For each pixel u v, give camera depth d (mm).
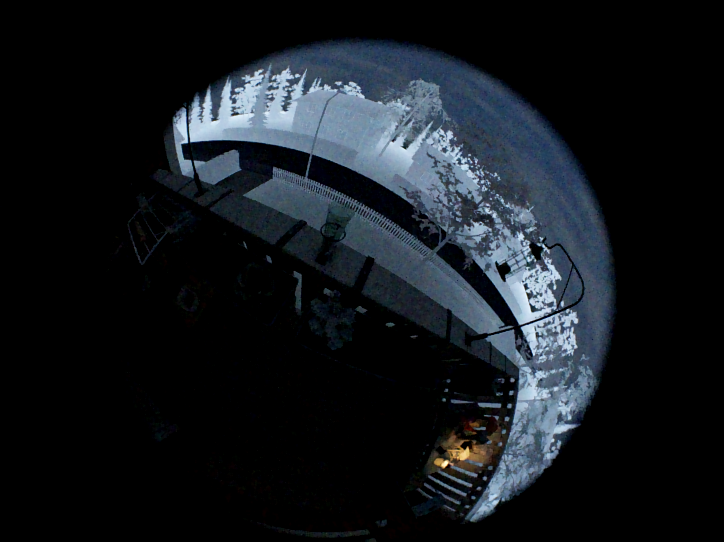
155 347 435
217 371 792
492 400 860
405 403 1354
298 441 818
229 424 616
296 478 406
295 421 910
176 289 783
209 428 472
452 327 506
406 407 1336
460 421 743
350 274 411
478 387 563
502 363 632
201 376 682
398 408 1303
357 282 406
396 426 1196
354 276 414
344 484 477
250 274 336
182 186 229
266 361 1046
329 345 306
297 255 369
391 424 1192
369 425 1120
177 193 221
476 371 650
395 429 1175
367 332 511
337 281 393
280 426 832
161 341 515
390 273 474
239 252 405
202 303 632
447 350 616
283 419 877
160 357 446
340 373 1265
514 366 746
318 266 381
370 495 563
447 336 471
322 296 465
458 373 657
